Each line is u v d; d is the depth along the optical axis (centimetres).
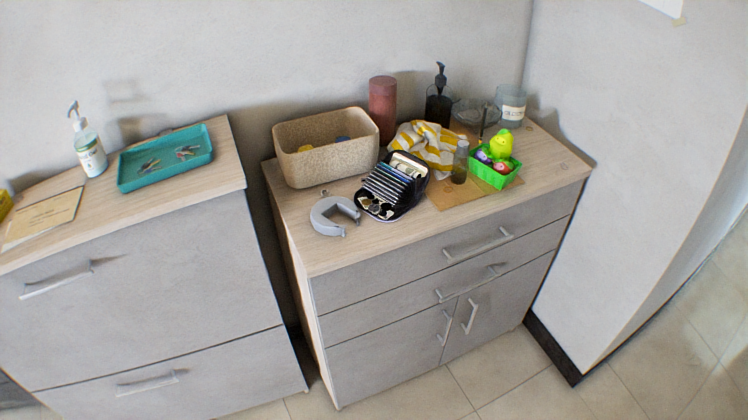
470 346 134.4
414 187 81.0
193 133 75.4
